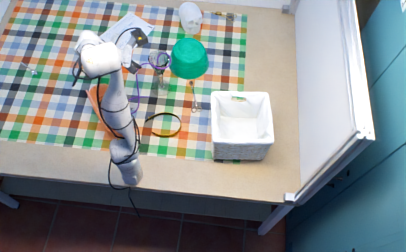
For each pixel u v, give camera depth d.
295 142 1.705
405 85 1.043
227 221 2.336
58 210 2.344
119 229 2.296
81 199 2.145
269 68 1.907
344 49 1.139
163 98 1.803
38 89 1.811
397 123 1.061
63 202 2.369
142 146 1.676
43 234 2.271
